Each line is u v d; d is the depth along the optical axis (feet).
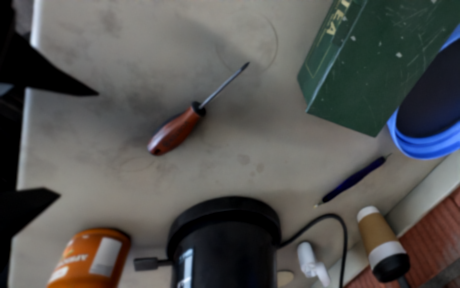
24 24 2.914
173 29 0.719
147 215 1.113
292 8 0.764
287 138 1.054
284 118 0.992
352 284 1.833
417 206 1.458
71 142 0.837
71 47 0.684
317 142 1.109
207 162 1.025
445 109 1.162
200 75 0.813
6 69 0.249
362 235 1.424
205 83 0.833
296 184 1.237
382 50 0.686
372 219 1.421
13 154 2.714
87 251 0.989
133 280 1.367
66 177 0.907
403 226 1.491
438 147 1.235
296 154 1.120
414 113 1.130
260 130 0.997
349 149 1.185
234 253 1.016
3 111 2.792
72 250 0.989
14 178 2.669
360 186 1.376
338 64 0.678
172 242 1.167
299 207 1.351
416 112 1.129
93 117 0.807
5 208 0.360
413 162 1.367
